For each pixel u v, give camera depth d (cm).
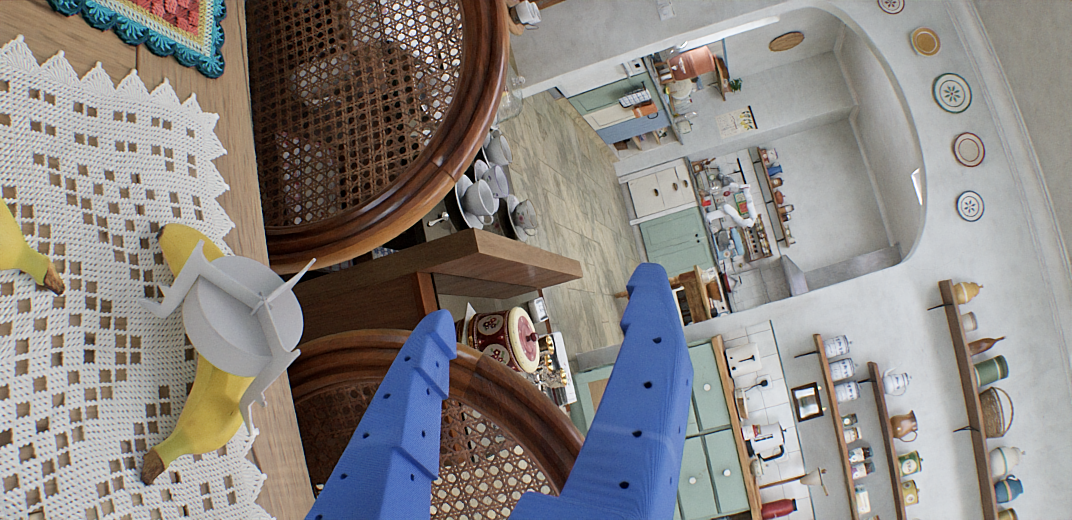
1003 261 327.5
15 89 27.2
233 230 43.2
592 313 478.1
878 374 329.6
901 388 341.4
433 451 13.7
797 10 608.6
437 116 157.2
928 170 349.1
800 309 366.9
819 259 765.1
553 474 50.2
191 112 41.3
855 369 352.1
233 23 48.3
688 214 770.0
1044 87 279.9
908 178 604.1
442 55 175.4
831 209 766.3
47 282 26.4
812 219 773.0
